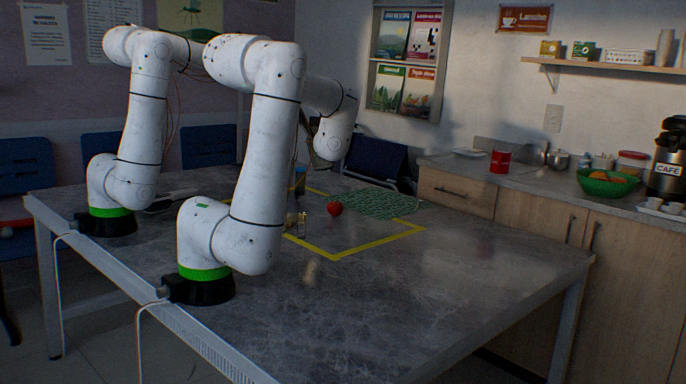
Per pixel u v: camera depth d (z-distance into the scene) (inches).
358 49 129.89
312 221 77.00
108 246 63.30
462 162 95.41
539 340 86.40
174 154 129.68
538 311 85.74
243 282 56.56
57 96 108.10
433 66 114.41
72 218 71.51
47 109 107.40
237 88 49.98
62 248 95.23
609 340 78.22
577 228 79.10
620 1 86.88
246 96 140.12
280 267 60.88
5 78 100.97
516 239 75.52
